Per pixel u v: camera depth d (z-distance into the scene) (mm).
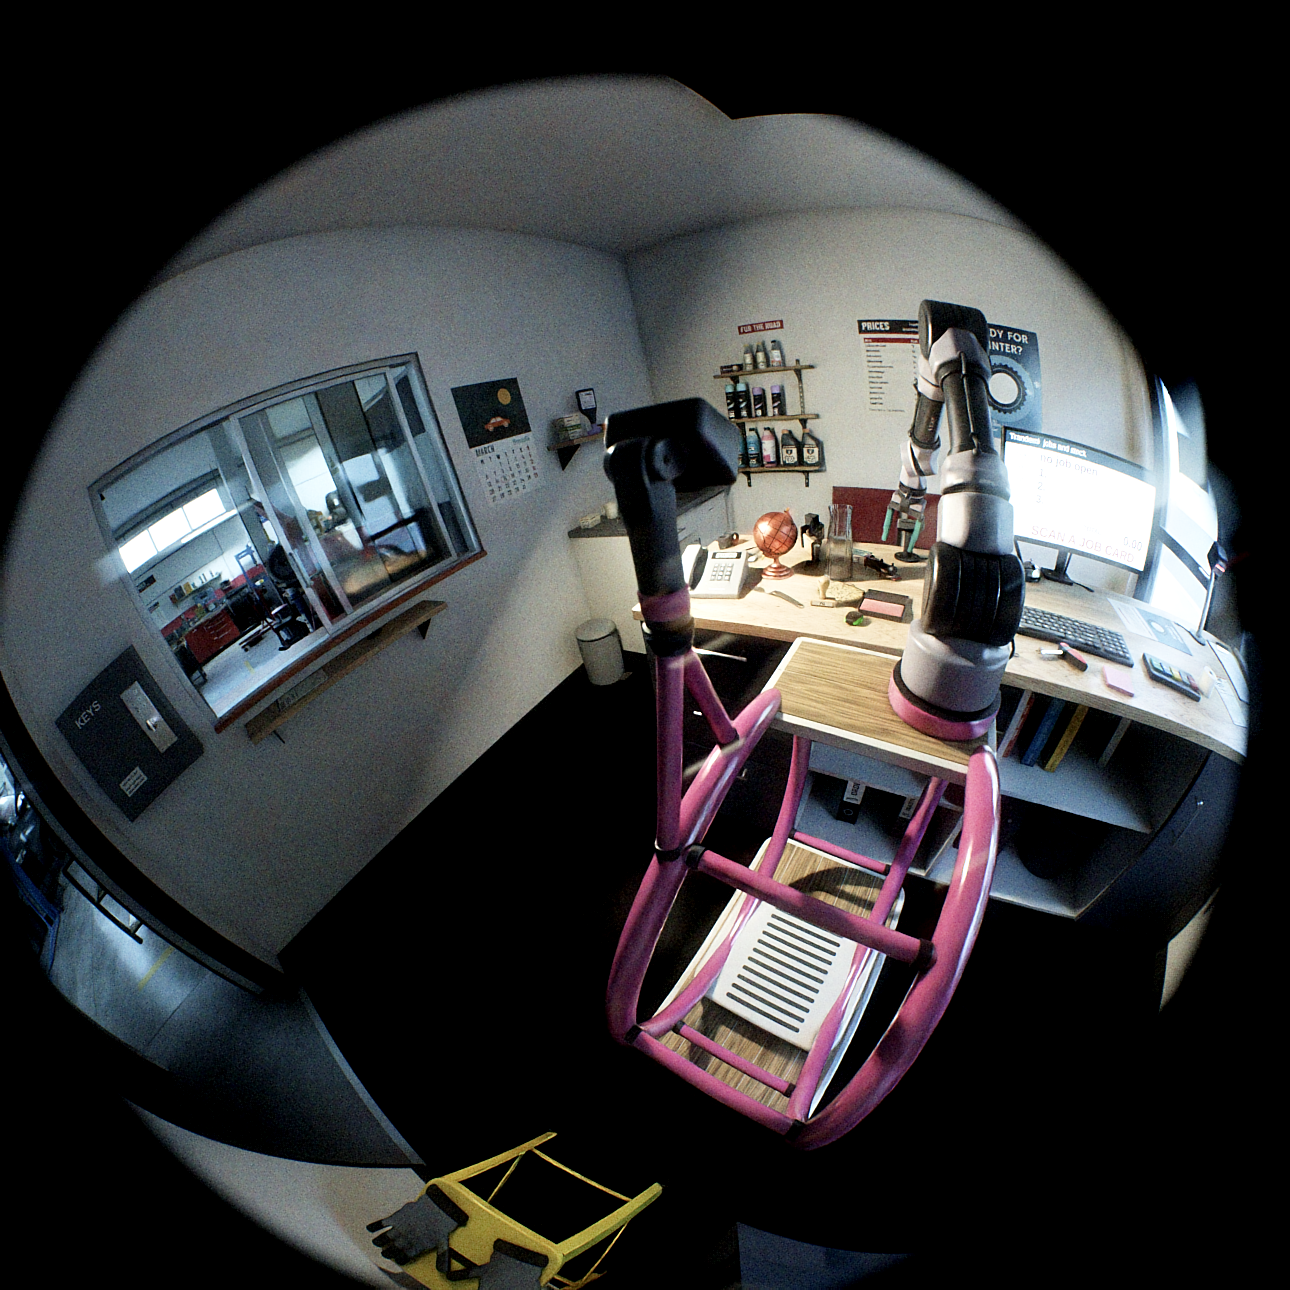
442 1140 814
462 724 2011
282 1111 812
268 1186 242
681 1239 513
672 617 360
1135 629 569
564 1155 774
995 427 1474
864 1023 901
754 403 2189
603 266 1859
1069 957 731
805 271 1508
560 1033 1091
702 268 1785
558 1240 538
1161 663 436
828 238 1276
